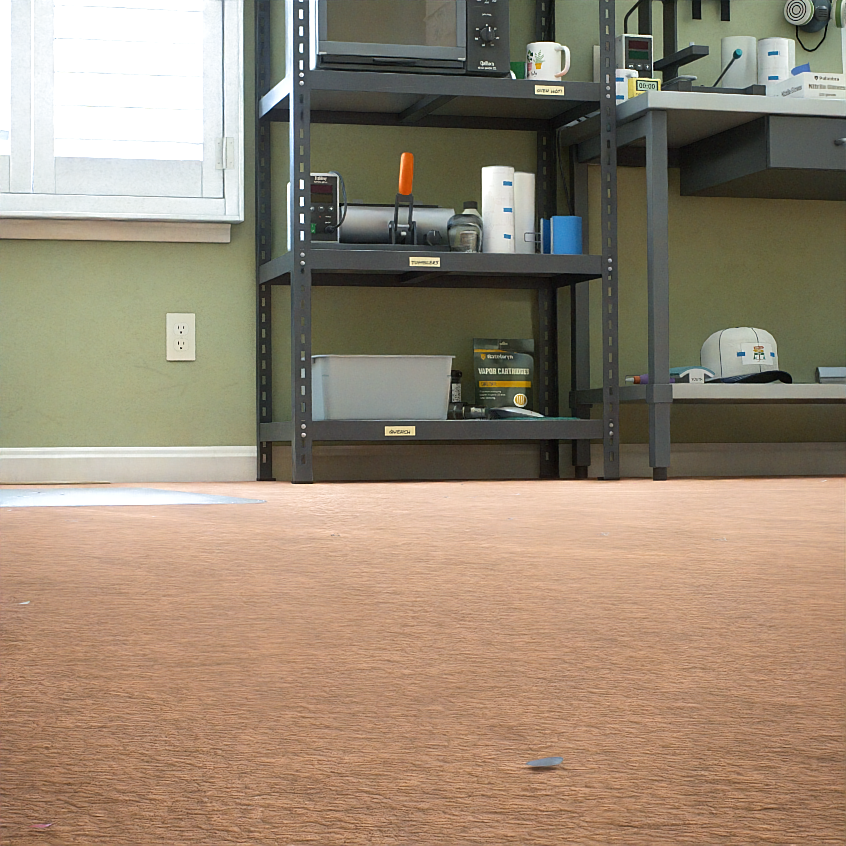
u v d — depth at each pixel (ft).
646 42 16.062
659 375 14.859
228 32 15.837
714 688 2.106
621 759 1.633
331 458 16.170
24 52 15.450
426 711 1.941
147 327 15.837
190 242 15.938
